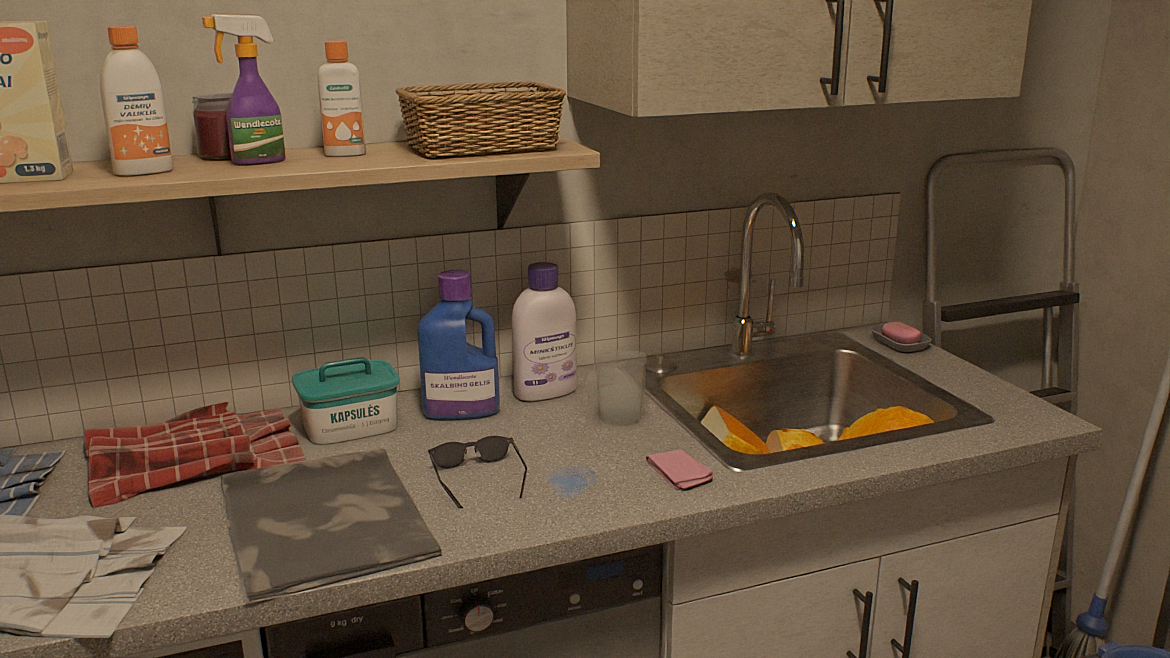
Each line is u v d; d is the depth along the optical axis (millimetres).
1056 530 1828
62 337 1650
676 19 1516
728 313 2103
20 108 1388
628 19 1527
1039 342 2469
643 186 1950
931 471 1607
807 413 2109
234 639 1336
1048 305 2280
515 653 1514
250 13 1605
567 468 1596
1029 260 2371
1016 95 1789
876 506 1644
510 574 1381
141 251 1661
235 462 1566
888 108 2094
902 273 2246
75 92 1552
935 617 1783
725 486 1538
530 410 1810
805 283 2148
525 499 1502
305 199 1729
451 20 1721
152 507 1483
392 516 1445
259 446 1668
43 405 1673
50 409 1679
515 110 1589
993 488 1730
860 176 2123
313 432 1673
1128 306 2280
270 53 1635
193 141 1636
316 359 1817
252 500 1487
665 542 1548
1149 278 2217
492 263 1879
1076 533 2511
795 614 1657
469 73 1761
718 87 1576
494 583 1456
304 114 1684
